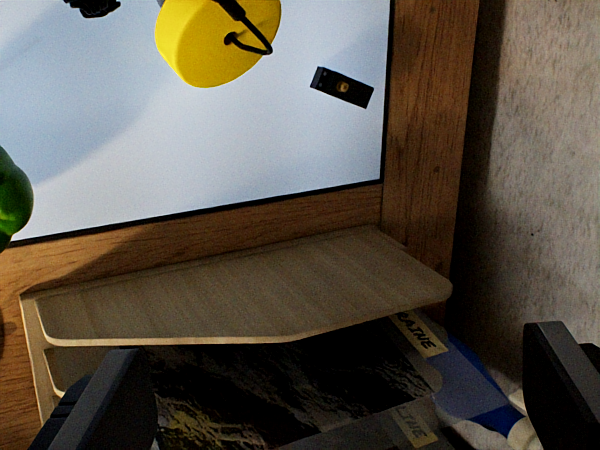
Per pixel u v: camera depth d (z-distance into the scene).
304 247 0.599
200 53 0.437
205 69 0.452
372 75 0.589
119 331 0.468
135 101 0.503
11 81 0.459
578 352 0.123
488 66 0.688
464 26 0.615
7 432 0.552
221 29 0.431
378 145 0.620
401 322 0.551
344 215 0.631
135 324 0.476
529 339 0.135
